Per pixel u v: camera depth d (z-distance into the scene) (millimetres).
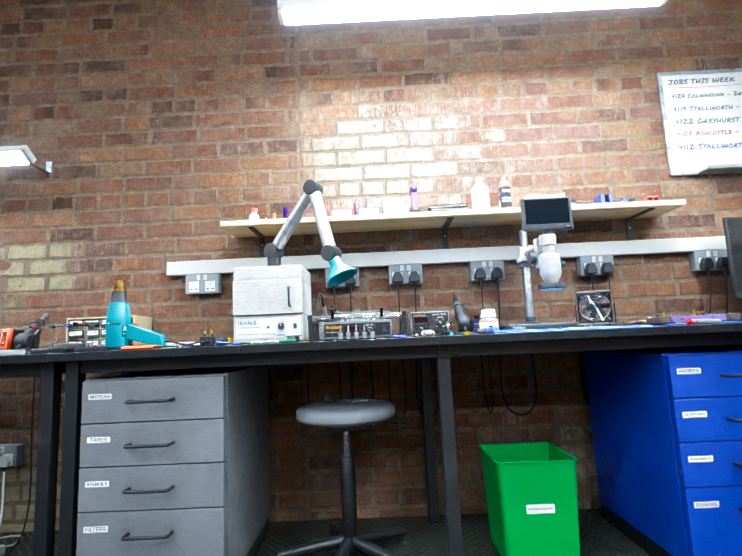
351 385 2006
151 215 2145
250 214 2138
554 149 2156
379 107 2197
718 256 2035
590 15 2242
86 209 2156
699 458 1347
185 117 2207
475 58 2223
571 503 1493
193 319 2078
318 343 1361
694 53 2208
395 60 2228
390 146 2171
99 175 2175
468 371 2028
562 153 2153
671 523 1399
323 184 2151
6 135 2210
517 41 2230
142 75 2240
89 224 2145
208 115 2207
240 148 2183
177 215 2143
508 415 1999
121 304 1615
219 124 2200
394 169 2156
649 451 1497
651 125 2163
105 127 2207
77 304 2096
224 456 1378
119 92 2230
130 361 1432
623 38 2224
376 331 1481
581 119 2173
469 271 2075
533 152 2155
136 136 2199
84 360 1366
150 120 2208
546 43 2229
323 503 1966
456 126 2178
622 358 1636
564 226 1655
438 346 1413
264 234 2082
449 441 1375
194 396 1395
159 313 2084
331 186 2149
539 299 2064
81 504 1359
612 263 2037
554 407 2003
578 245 2053
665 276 2068
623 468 1664
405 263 2056
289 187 2154
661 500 1444
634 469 1591
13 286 2113
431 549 1640
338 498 1967
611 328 1353
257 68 2235
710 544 1317
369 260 2060
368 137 2178
